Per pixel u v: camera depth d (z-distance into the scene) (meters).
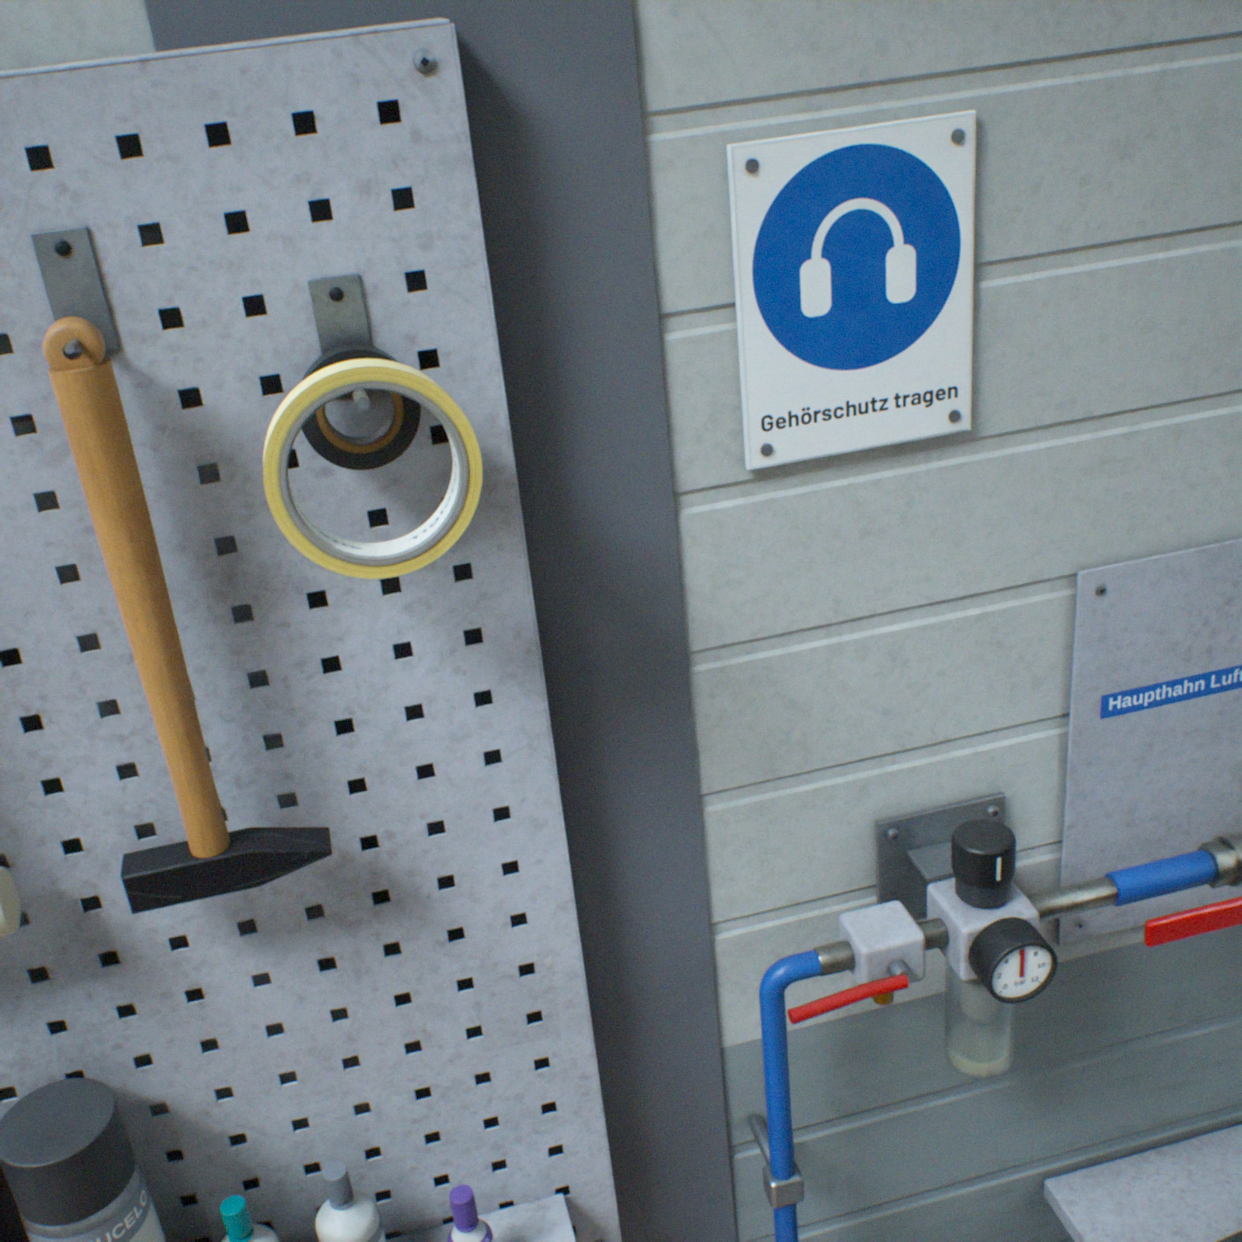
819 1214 1.046
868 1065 0.993
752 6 0.675
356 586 0.717
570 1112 0.902
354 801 0.769
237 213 0.656
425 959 0.825
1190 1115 1.100
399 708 0.752
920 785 0.899
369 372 0.607
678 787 0.851
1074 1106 1.063
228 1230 0.815
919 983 0.971
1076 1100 1.061
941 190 0.730
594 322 0.718
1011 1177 1.082
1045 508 0.833
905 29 0.696
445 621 0.737
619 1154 0.968
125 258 0.626
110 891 0.757
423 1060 0.856
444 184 0.645
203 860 0.712
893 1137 1.030
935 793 0.904
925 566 0.830
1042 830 0.939
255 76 0.607
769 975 0.850
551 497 0.753
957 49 0.707
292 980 0.809
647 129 0.688
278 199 0.630
